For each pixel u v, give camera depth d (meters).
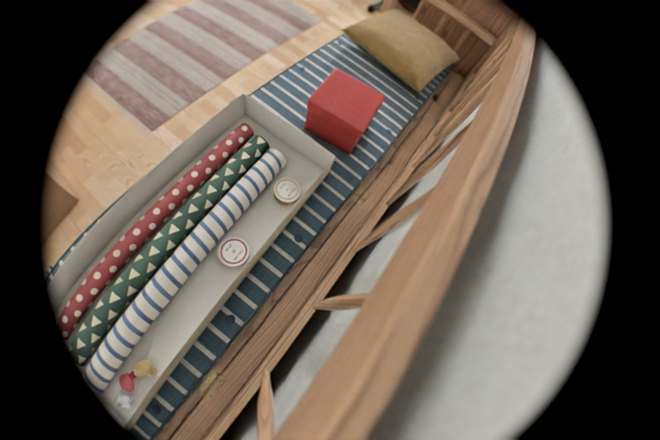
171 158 0.545
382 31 0.845
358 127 0.637
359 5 1.891
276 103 0.745
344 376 0.155
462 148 0.297
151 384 0.449
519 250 0.180
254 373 0.518
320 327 0.590
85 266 0.477
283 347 0.519
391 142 0.796
